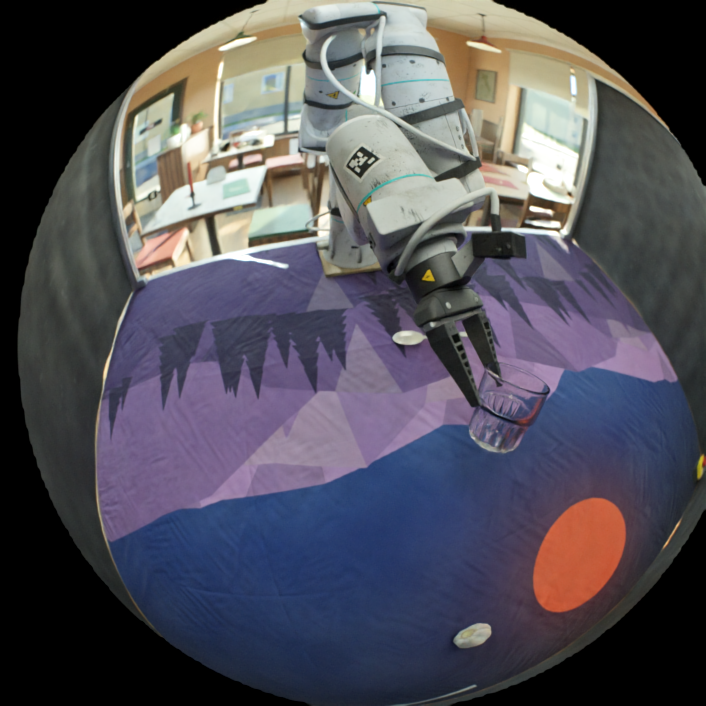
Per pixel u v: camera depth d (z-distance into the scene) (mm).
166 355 593
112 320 605
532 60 1513
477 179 402
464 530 415
